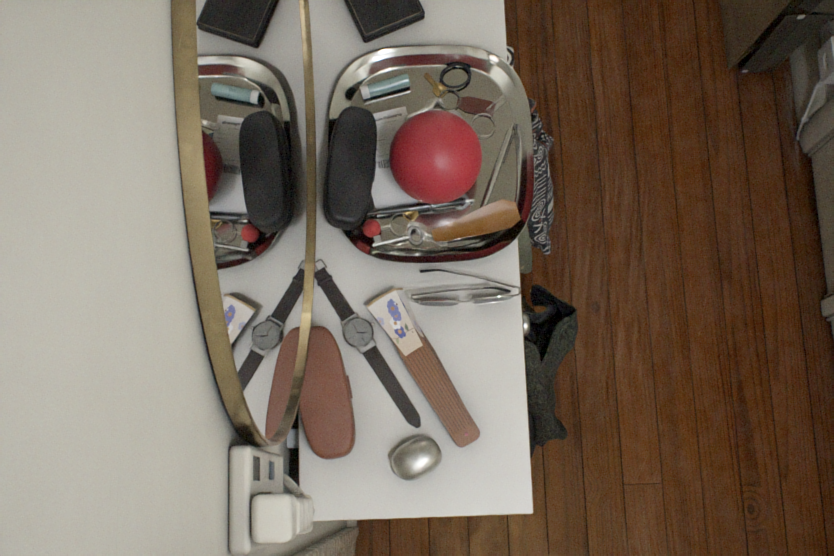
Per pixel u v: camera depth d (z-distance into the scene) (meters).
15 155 0.438
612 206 2.651
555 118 2.703
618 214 2.646
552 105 2.710
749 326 2.582
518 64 2.735
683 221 2.641
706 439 2.525
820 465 2.509
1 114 0.424
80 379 0.513
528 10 2.768
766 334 2.578
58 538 0.474
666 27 2.753
